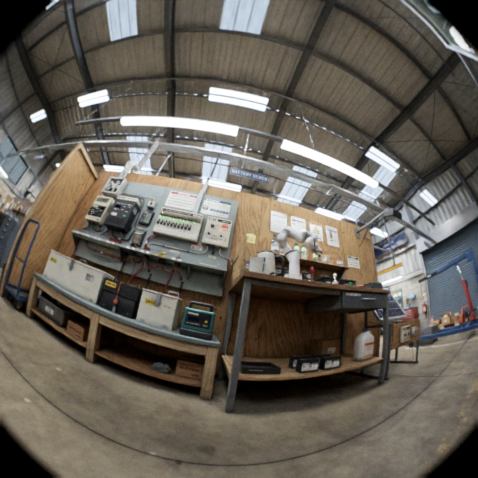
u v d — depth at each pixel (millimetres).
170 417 474
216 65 3128
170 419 458
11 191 2462
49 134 3681
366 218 7506
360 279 1955
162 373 842
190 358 1052
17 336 294
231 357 1239
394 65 1564
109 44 1715
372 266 2097
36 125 2637
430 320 3094
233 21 1797
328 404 682
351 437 286
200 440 352
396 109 2785
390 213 1570
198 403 691
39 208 956
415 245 4848
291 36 2014
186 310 1054
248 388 1047
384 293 1147
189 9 1345
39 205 948
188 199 1858
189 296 1515
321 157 1737
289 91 3329
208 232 1638
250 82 3616
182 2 1082
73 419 158
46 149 2130
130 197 1599
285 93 3782
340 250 2085
